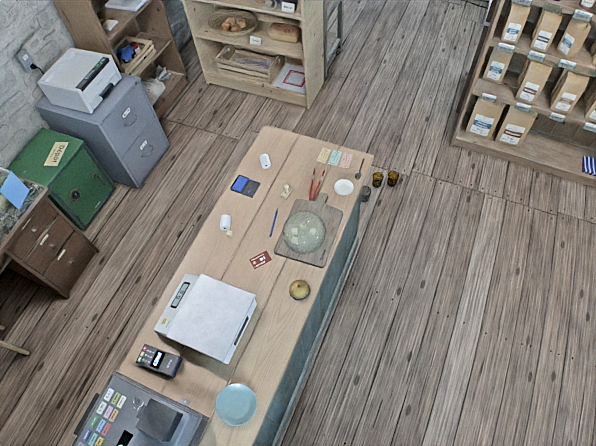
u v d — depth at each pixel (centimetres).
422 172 314.3
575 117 260.9
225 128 345.8
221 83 370.2
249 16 330.9
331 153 209.0
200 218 302.0
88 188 290.9
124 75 279.9
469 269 272.6
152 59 319.9
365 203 302.4
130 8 286.9
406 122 341.1
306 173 203.4
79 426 141.5
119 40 321.7
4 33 233.0
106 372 248.0
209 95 367.2
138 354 161.8
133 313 267.2
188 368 158.4
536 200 297.5
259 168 206.1
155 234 296.8
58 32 269.2
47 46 264.2
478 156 320.1
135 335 259.5
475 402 230.4
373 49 390.3
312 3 283.1
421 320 256.9
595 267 268.2
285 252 179.9
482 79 281.4
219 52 374.1
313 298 171.0
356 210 235.0
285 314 168.0
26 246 227.9
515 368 238.6
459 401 231.3
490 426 223.2
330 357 248.1
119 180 318.0
